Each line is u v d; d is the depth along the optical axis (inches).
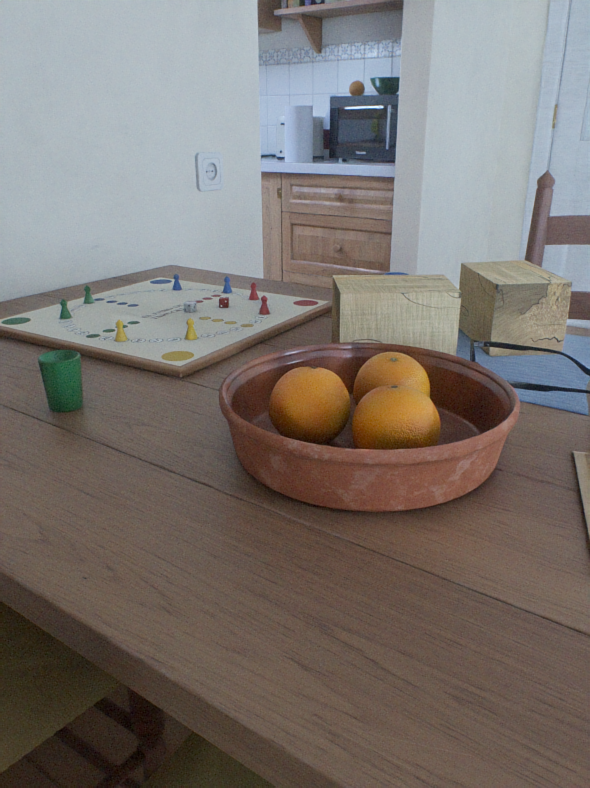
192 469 23.43
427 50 89.66
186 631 15.90
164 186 56.64
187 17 54.67
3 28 42.79
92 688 30.18
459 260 113.36
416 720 13.49
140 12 50.89
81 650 16.73
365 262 112.04
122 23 49.83
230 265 65.77
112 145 51.48
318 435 23.37
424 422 21.29
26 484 22.49
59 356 28.63
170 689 14.72
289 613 16.47
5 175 45.05
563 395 29.62
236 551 18.89
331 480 19.97
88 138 49.63
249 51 61.36
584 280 115.07
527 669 14.74
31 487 22.30
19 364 33.92
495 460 22.06
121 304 43.39
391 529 19.89
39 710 28.91
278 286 50.27
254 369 26.57
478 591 17.28
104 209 52.19
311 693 14.14
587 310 46.52
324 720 13.50
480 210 116.11
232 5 58.40
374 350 28.63
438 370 27.41
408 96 93.14
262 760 13.44
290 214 117.79
